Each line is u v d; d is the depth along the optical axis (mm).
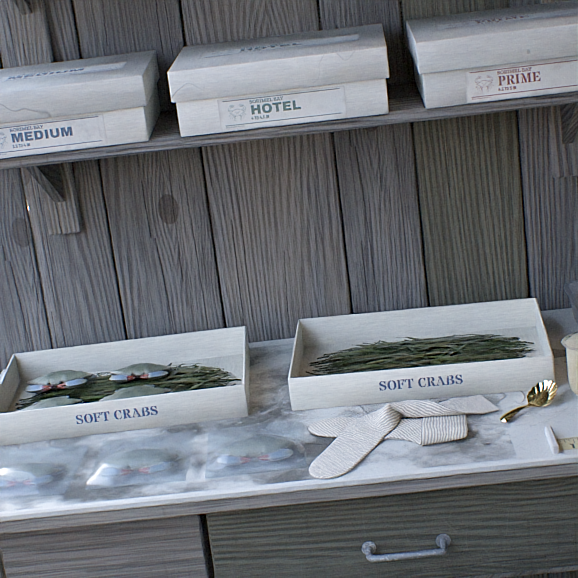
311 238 2601
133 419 2315
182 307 2645
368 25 2447
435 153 2547
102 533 2156
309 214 2587
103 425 2318
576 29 2207
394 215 2584
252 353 2587
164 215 2591
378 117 2266
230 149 2552
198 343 2571
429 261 2610
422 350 2459
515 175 2557
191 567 2172
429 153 2547
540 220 2582
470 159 2550
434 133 2536
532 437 2116
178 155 2557
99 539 2160
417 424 2191
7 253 2620
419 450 2121
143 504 2079
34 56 2485
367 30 2395
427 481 2064
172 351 2575
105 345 2569
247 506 2082
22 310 2654
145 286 2634
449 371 2277
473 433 2154
